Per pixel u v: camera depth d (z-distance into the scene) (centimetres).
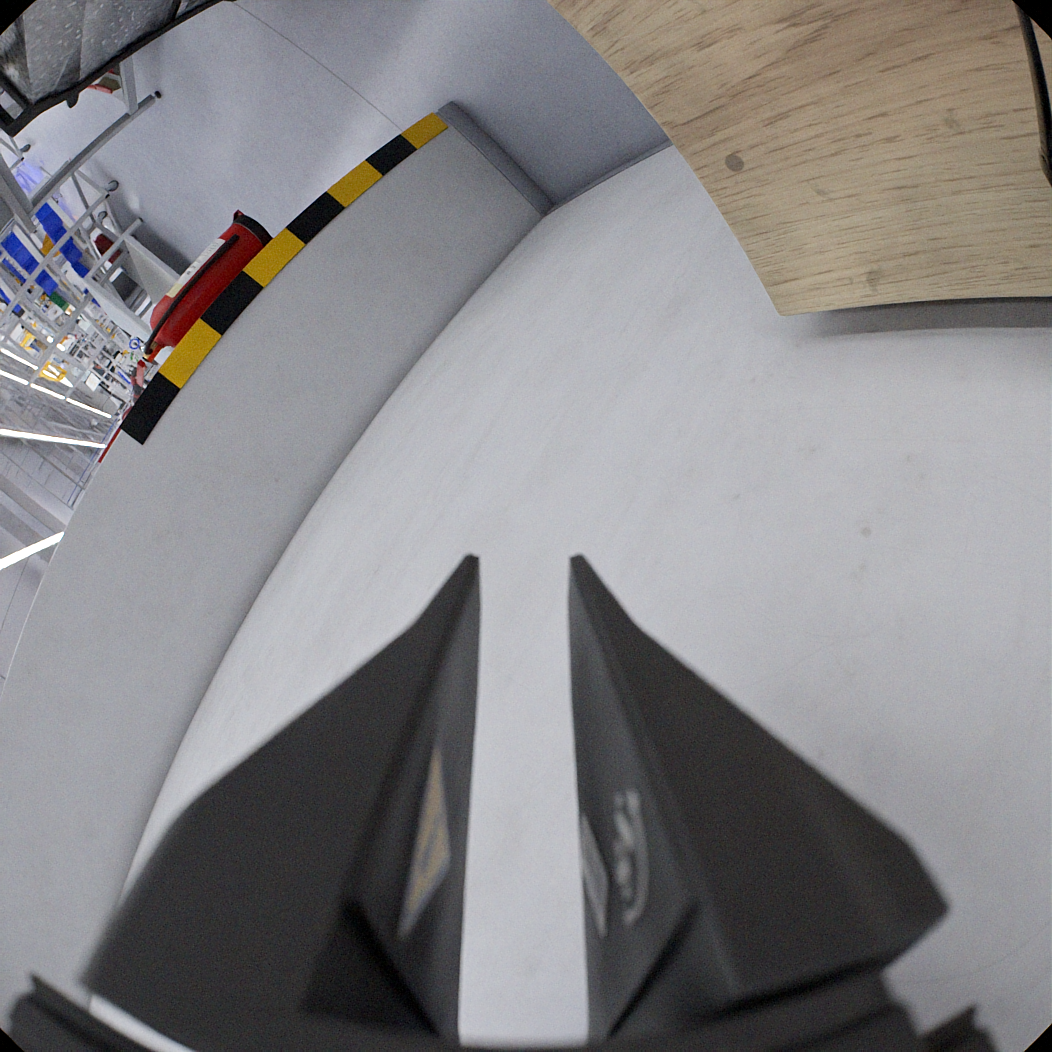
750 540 20.8
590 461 33.7
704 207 46.9
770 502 21.1
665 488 26.8
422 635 6.2
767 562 19.6
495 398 54.5
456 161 102.8
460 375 71.6
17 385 803.1
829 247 17.2
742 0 8.9
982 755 9.3
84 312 298.2
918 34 6.1
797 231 17.6
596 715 6.2
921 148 10.1
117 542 74.6
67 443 791.1
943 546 13.7
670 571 23.3
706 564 21.9
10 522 427.1
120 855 73.5
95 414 1563.5
